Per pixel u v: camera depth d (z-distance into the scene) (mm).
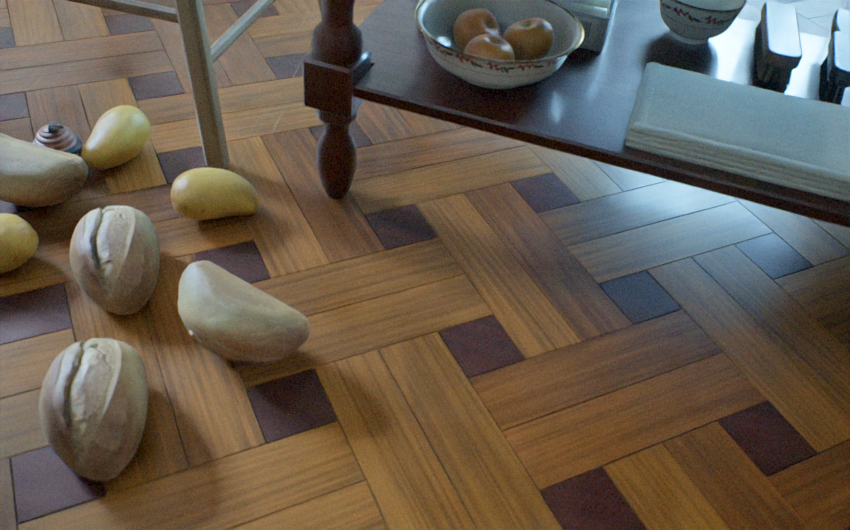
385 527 736
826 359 946
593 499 777
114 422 722
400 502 757
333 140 1024
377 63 995
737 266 1060
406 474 780
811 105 961
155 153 1139
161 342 878
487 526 746
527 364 900
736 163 873
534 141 914
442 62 944
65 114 1191
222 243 1007
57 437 717
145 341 877
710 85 976
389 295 963
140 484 749
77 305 908
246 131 1198
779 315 996
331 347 894
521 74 920
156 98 1245
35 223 1005
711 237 1102
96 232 891
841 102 1022
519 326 943
